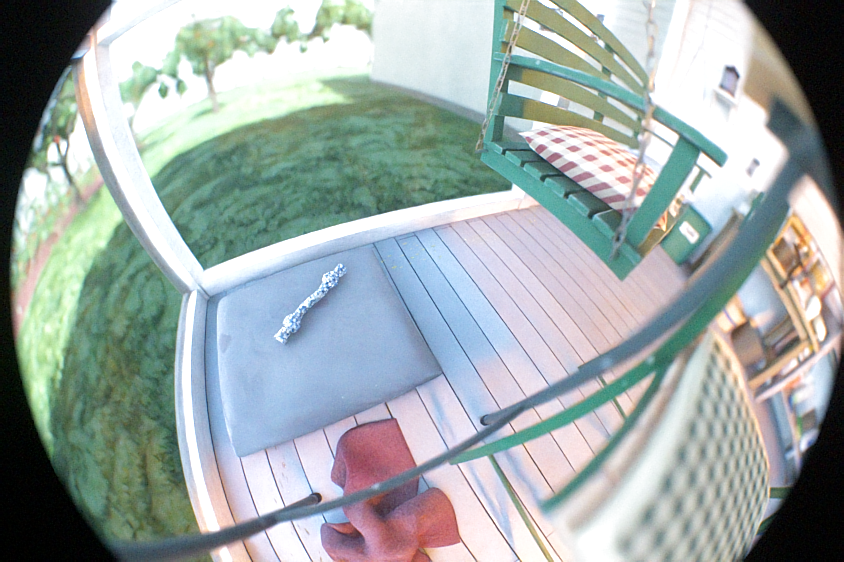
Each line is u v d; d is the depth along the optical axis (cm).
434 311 69.9
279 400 39.5
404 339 52.7
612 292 84.0
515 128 245.5
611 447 12.3
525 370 60.3
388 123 240.2
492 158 54.0
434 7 242.4
